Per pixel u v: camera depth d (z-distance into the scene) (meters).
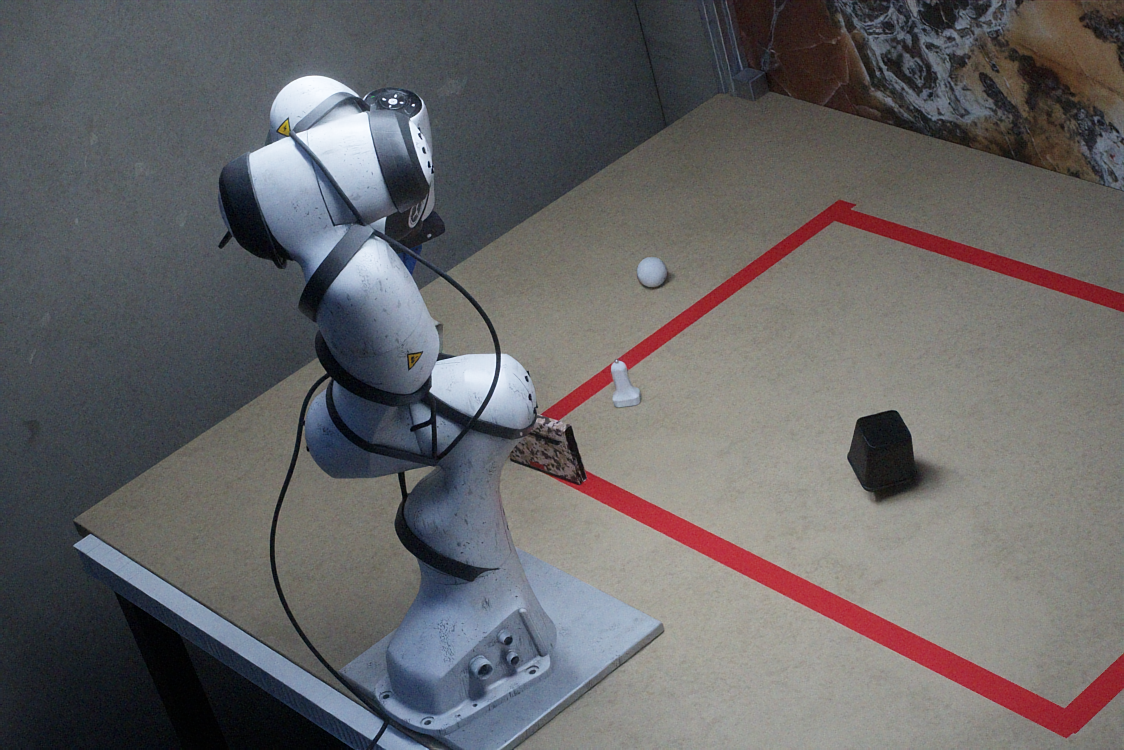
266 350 3.812
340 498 3.274
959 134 3.631
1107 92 3.348
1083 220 3.390
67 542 3.665
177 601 3.176
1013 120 3.524
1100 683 2.631
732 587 2.920
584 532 3.081
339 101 2.547
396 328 2.529
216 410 3.780
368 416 2.638
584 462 3.205
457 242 4.008
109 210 3.555
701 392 3.272
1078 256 3.320
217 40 3.597
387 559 3.135
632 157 3.854
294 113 2.558
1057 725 2.595
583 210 3.753
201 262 3.687
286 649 3.031
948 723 2.640
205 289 3.705
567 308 3.530
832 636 2.803
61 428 3.603
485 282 3.647
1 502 3.569
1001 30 3.442
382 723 2.875
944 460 3.022
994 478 2.968
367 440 2.667
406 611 3.036
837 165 3.678
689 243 3.596
